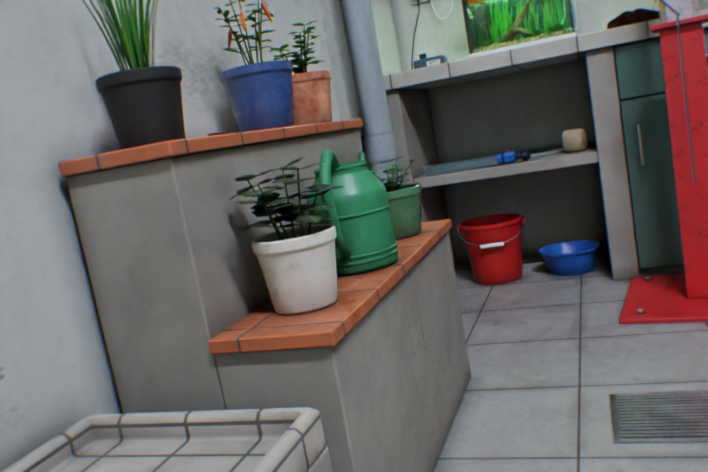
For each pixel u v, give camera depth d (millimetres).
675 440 1142
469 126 2677
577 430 1242
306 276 901
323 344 817
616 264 2146
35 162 871
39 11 907
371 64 2023
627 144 2071
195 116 1240
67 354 884
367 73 2025
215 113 1308
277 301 924
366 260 1098
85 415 901
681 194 1775
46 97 901
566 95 2542
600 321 1803
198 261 872
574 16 2480
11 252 819
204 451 776
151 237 873
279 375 855
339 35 2045
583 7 2464
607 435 1205
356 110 2113
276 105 1228
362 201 1090
